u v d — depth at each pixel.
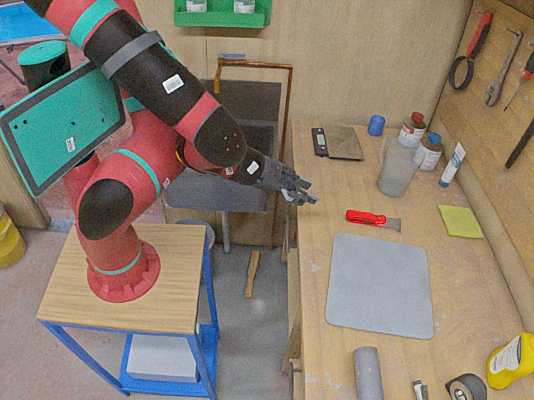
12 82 3.516
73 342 0.890
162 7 1.054
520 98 0.784
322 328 0.734
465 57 1.009
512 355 0.582
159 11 1.064
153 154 0.638
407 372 0.662
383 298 0.791
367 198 1.043
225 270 1.877
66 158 0.538
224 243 1.899
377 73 1.226
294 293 1.552
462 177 1.117
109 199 0.572
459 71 1.099
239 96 1.309
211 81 1.262
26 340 1.451
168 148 0.670
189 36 1.136
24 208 1.824
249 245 2.011
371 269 0.851
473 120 1.025
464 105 1.078
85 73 0.512
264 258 1.952
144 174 0.613
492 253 0.910
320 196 1.036
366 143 1.260
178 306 0.810
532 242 0.735
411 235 0.945
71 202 0.633
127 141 0.646
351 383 0.645
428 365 0.673
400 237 0.938
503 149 0.870
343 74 1.237
